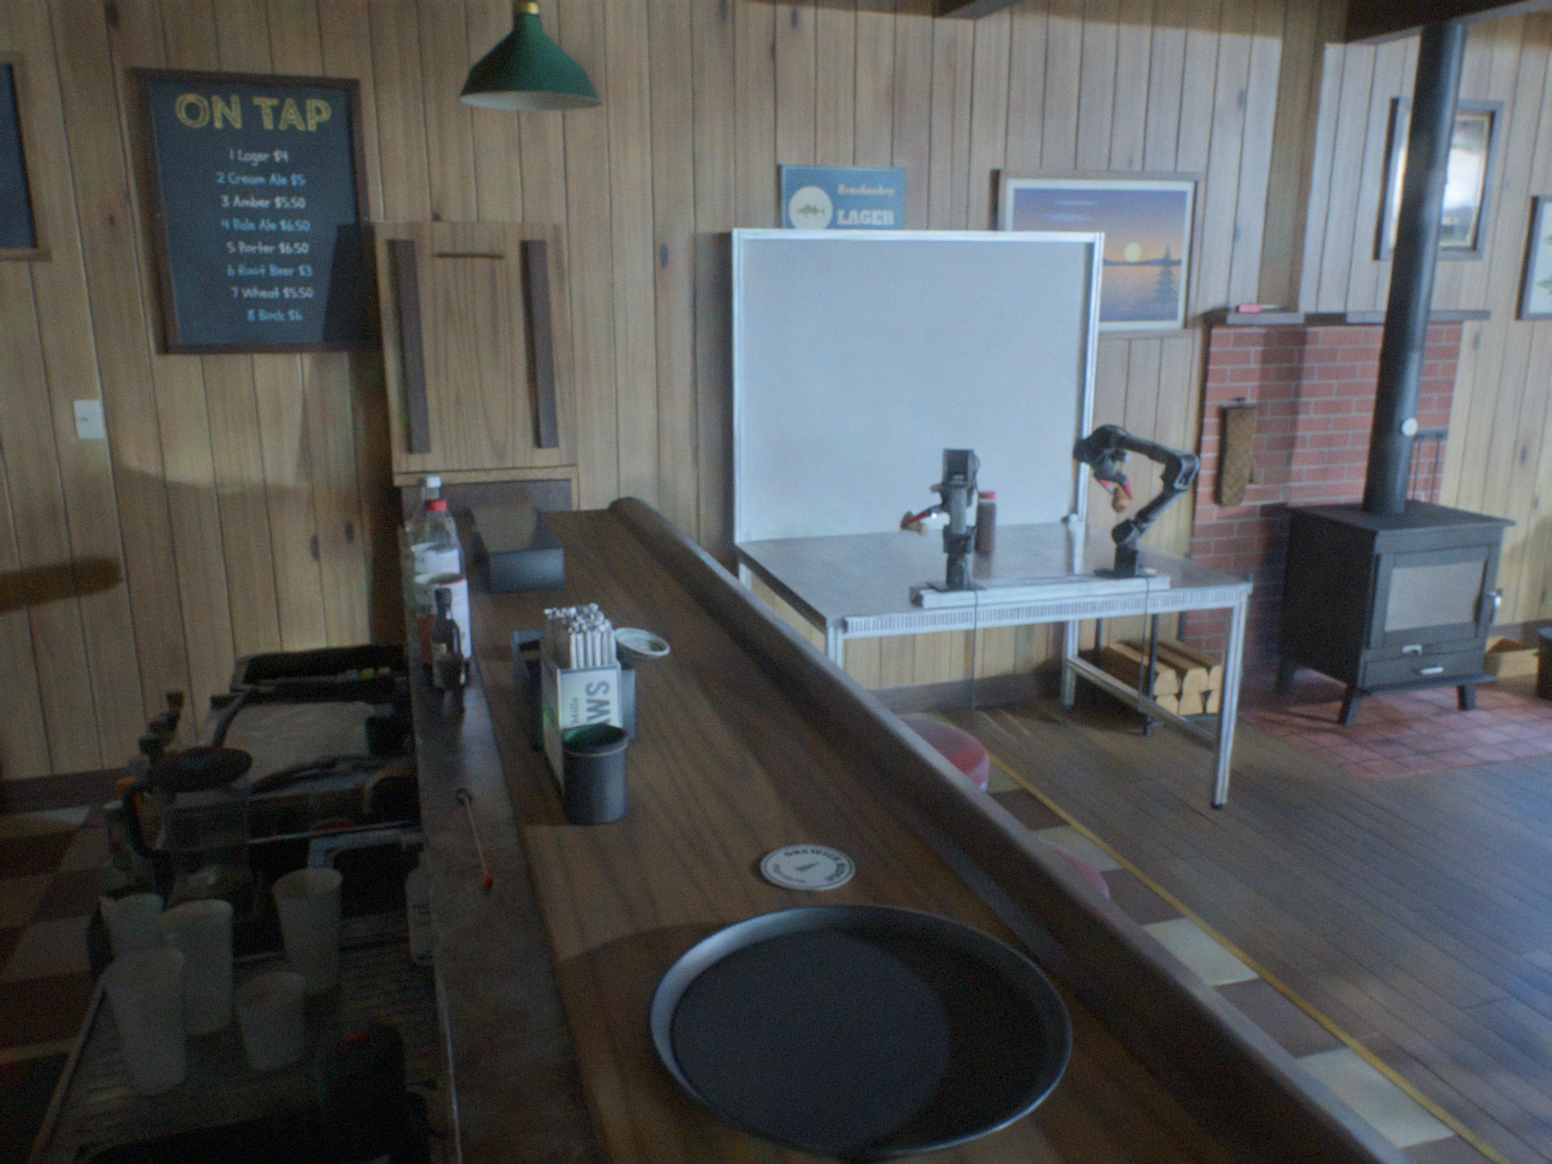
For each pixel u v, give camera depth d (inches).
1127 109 179.86
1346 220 195.55
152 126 142.64
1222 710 155.55
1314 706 195.69
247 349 151.13
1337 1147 34.42
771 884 51.46
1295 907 134.39
